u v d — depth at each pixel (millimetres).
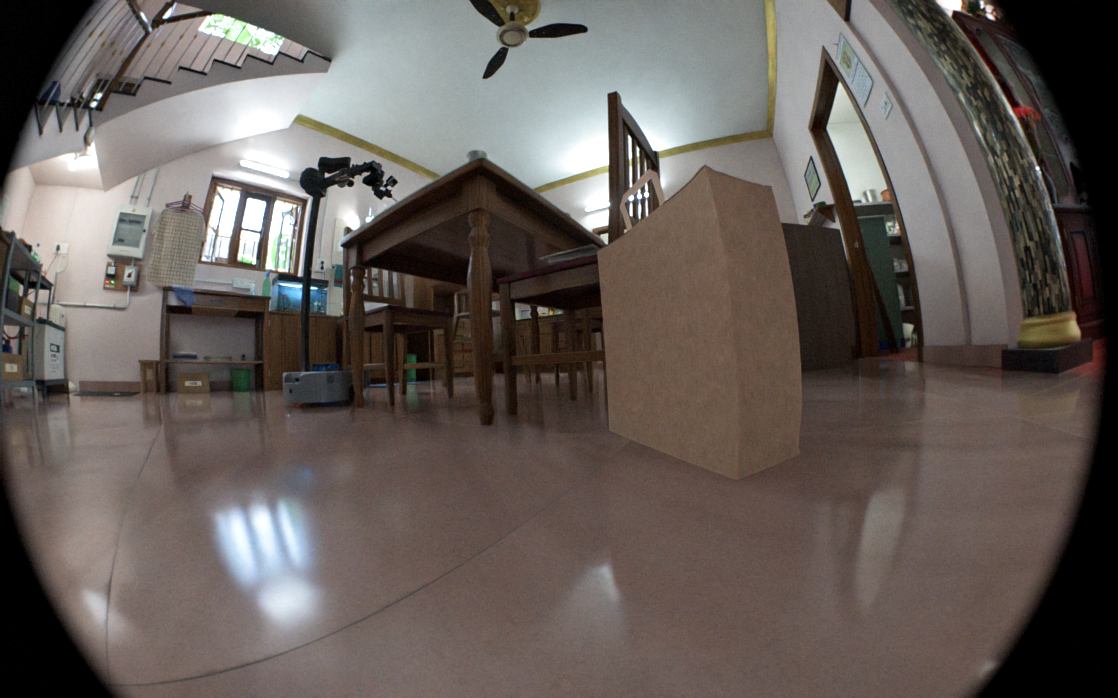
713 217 389
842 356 1510
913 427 334
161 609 66
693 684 96
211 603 104
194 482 288
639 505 335
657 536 262
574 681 112
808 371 1519
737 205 406
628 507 333
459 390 2158
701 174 401
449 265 1781
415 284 4217
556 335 2405
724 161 3807
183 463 343
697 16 1889
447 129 3581
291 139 2660
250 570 162
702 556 216
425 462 537
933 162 658
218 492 285
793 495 278
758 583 163
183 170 1642
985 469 123
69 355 697
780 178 3412
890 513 171
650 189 1116
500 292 1085
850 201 1890
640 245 600
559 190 5168
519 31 1832
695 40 2188
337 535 258
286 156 2641
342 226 3332
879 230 1899
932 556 92
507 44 1954
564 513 333
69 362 693
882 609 84
